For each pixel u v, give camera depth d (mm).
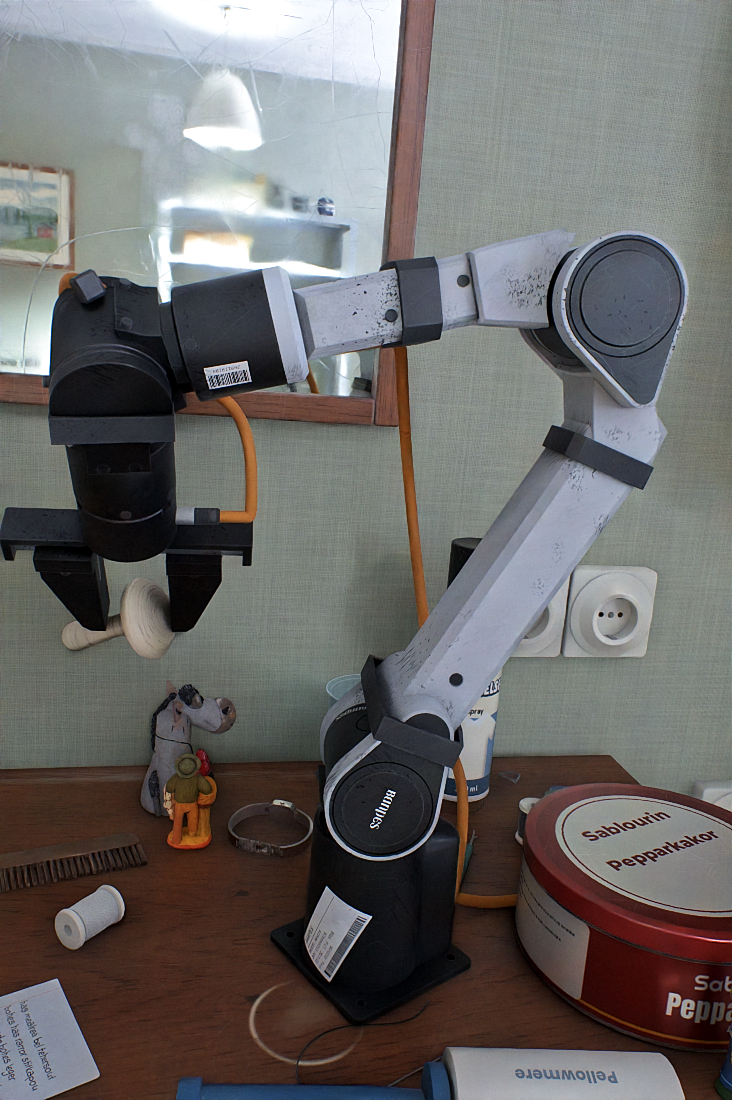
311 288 441
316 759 820
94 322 432
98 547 531
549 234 435
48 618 741
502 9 704
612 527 826
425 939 538
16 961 526
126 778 745
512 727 854
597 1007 510
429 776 476
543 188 742
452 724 491
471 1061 411
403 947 519
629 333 430
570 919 517
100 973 521
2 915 565
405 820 480
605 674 861
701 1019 491
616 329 429
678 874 537
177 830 648
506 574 474
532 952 549
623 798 624
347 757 480
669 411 811
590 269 423
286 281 439
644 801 622
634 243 422
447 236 735
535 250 436
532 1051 423
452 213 731
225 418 733
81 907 541
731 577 864
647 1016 497
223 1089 405
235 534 561
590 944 508
